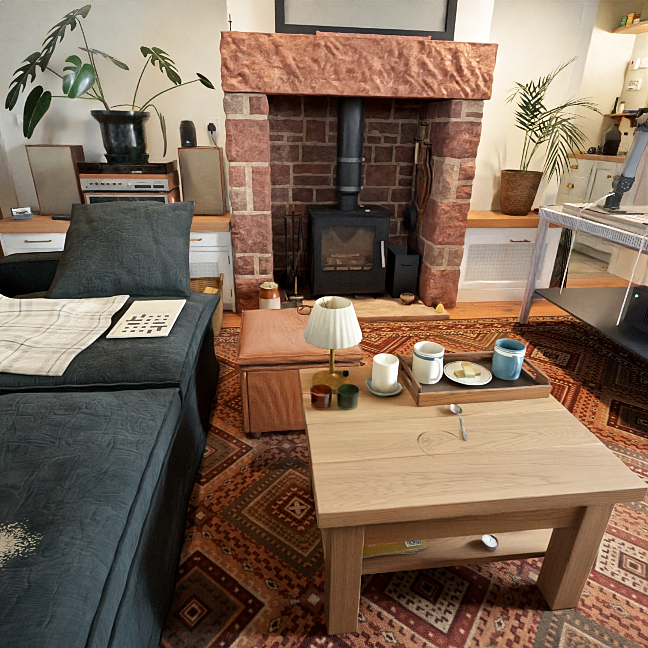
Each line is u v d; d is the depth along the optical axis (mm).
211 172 2639
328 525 842
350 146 2696
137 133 2427
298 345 1558
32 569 675
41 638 592
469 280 3026
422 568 1076
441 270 2808
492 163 3007
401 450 995
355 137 2680
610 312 2312
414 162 3031
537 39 2737
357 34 2232
